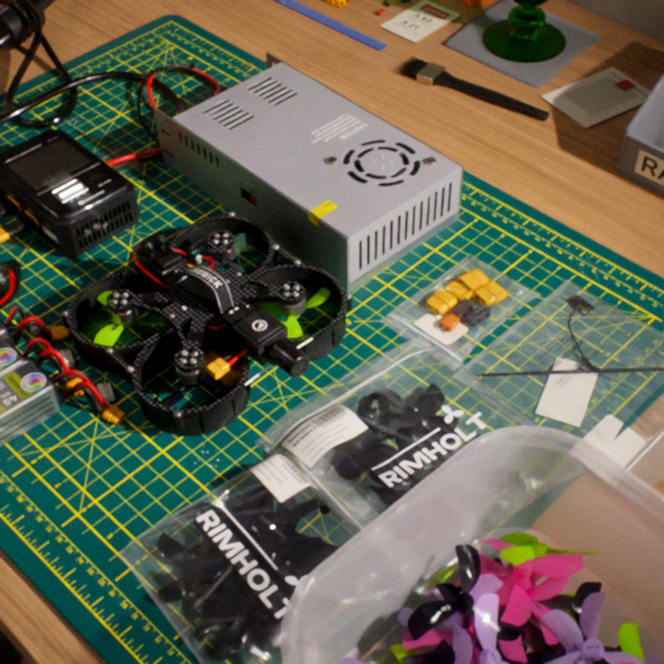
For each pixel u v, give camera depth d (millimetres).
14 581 588
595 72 932
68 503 620
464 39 972
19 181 776
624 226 787
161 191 822
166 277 705
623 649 521
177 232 788
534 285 741
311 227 729
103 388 674
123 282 726
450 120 886
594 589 547
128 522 610
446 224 783
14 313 694
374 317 722
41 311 732
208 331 686
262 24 1000
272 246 739
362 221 715
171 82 928
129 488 627
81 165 788
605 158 845
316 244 736
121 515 614
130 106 904
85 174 780
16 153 800
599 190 817
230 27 997
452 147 859
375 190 738
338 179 747
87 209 754
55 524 610
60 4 1034
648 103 802
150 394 678
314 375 686
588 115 883
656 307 723
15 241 784
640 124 812
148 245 706
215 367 651
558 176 830
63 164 789
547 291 736
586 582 551
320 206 726
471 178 826
